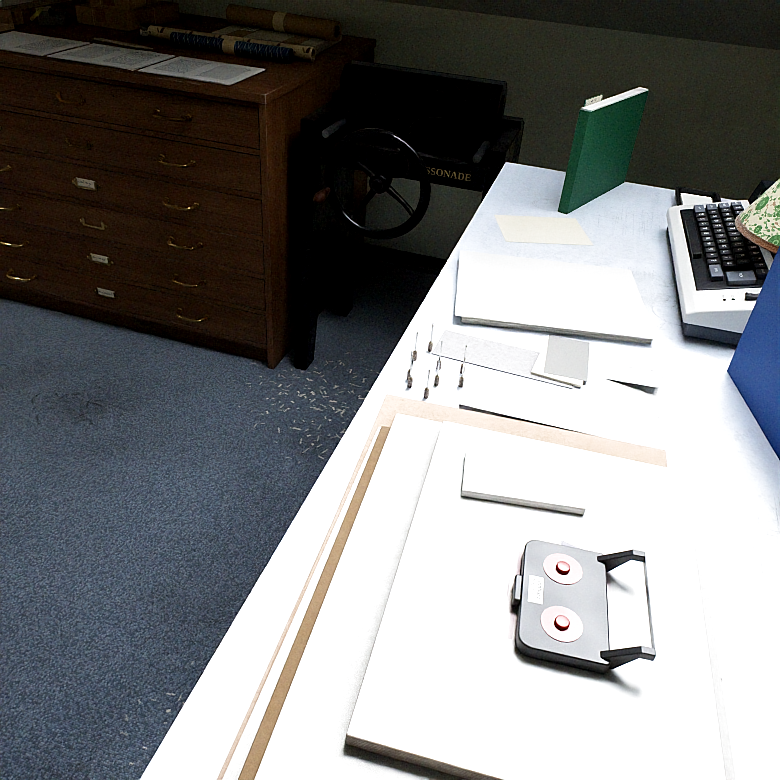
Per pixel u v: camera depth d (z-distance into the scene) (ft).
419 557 2.082
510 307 3.624
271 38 7.588
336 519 2.268
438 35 8.271
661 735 1.690
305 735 1.677
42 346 7.868
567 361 3.302
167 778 1.709
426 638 1.861
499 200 4.969
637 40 7.689
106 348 7.921
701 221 4.251
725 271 3.723
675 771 1.623
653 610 1.985
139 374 7.568
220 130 6.439
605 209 4.967
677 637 1.918
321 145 6.539
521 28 7.968
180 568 5.543
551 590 1.963
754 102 7.670
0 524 5.778
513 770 1.599
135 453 6.569
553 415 2.883
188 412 7.106
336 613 1.959
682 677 1.820
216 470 6.459
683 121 7.979
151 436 6.776
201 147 6.592
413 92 6.509
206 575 5.506
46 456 6.457
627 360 3.350
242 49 7.116
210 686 1.907
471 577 2.035
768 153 7.894
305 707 1.733
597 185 5.044
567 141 8.473
